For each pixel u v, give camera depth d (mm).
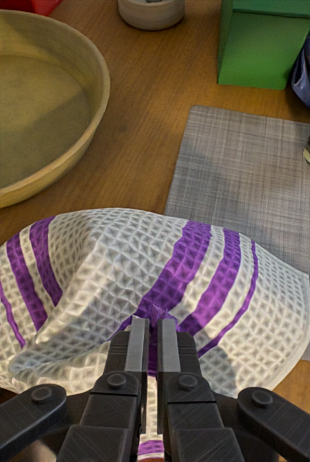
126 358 104
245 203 275
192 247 191
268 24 284
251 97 333
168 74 346
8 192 228
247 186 283
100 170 289
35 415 79
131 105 325
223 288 183
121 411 81
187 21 388
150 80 341
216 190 280
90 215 202
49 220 228
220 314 181
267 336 192
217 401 92
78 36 306
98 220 192
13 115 306
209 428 71
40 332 171
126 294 174
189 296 180
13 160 282
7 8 373
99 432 69
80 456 63
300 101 332
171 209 271
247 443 82
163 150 300
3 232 260
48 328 170
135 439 91
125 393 87
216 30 382
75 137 295
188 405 84
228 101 330
